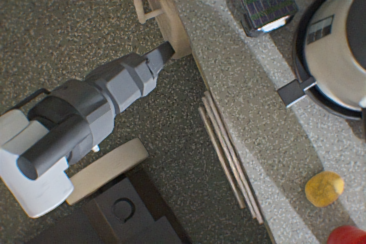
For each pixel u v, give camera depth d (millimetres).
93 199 1918
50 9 2144
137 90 1232
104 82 1205
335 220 1225
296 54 1210
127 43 2143
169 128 2137
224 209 2132
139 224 1917
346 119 1230
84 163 2132
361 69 1026
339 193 1189
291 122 1229
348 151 1229
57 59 2140
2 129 1114
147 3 2147
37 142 1109
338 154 1228
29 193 1134
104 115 1193
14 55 2139
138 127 2136
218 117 1335
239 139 1228
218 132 1458
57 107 1164
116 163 1939
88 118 1172
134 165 1990
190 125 2138
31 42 2141
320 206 1193
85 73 2140
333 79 1124
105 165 1934
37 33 2142
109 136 2135
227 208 2132
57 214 2127
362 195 1227
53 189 1138
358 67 1028
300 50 1215
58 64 2140
